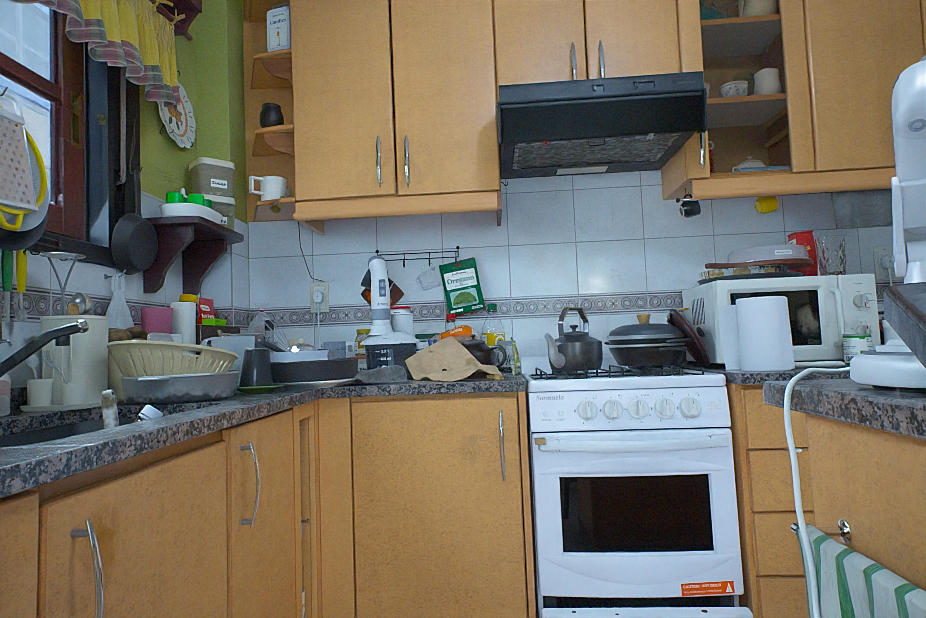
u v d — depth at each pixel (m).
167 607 0.918
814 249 2.028
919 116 0.697
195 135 2.227
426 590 1.650
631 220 2.251
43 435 1.219
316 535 1.658
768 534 1.601
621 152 2.027
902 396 0.553
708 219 2.233
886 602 0.526
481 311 2.264
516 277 2.265
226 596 1.111
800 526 0.653
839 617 0.594
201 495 1.032
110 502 0.795
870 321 1.812
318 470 1.696
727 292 1.845
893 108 0.729
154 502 0.893
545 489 1.661
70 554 0.719
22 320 1.326
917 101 0.690
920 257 0.774
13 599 0.636
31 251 1.407
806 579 0.665
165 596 0.914
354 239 2.314
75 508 0.730
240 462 1.191
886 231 2.190
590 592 1.627
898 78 0.739
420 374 1.892
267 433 1.335
